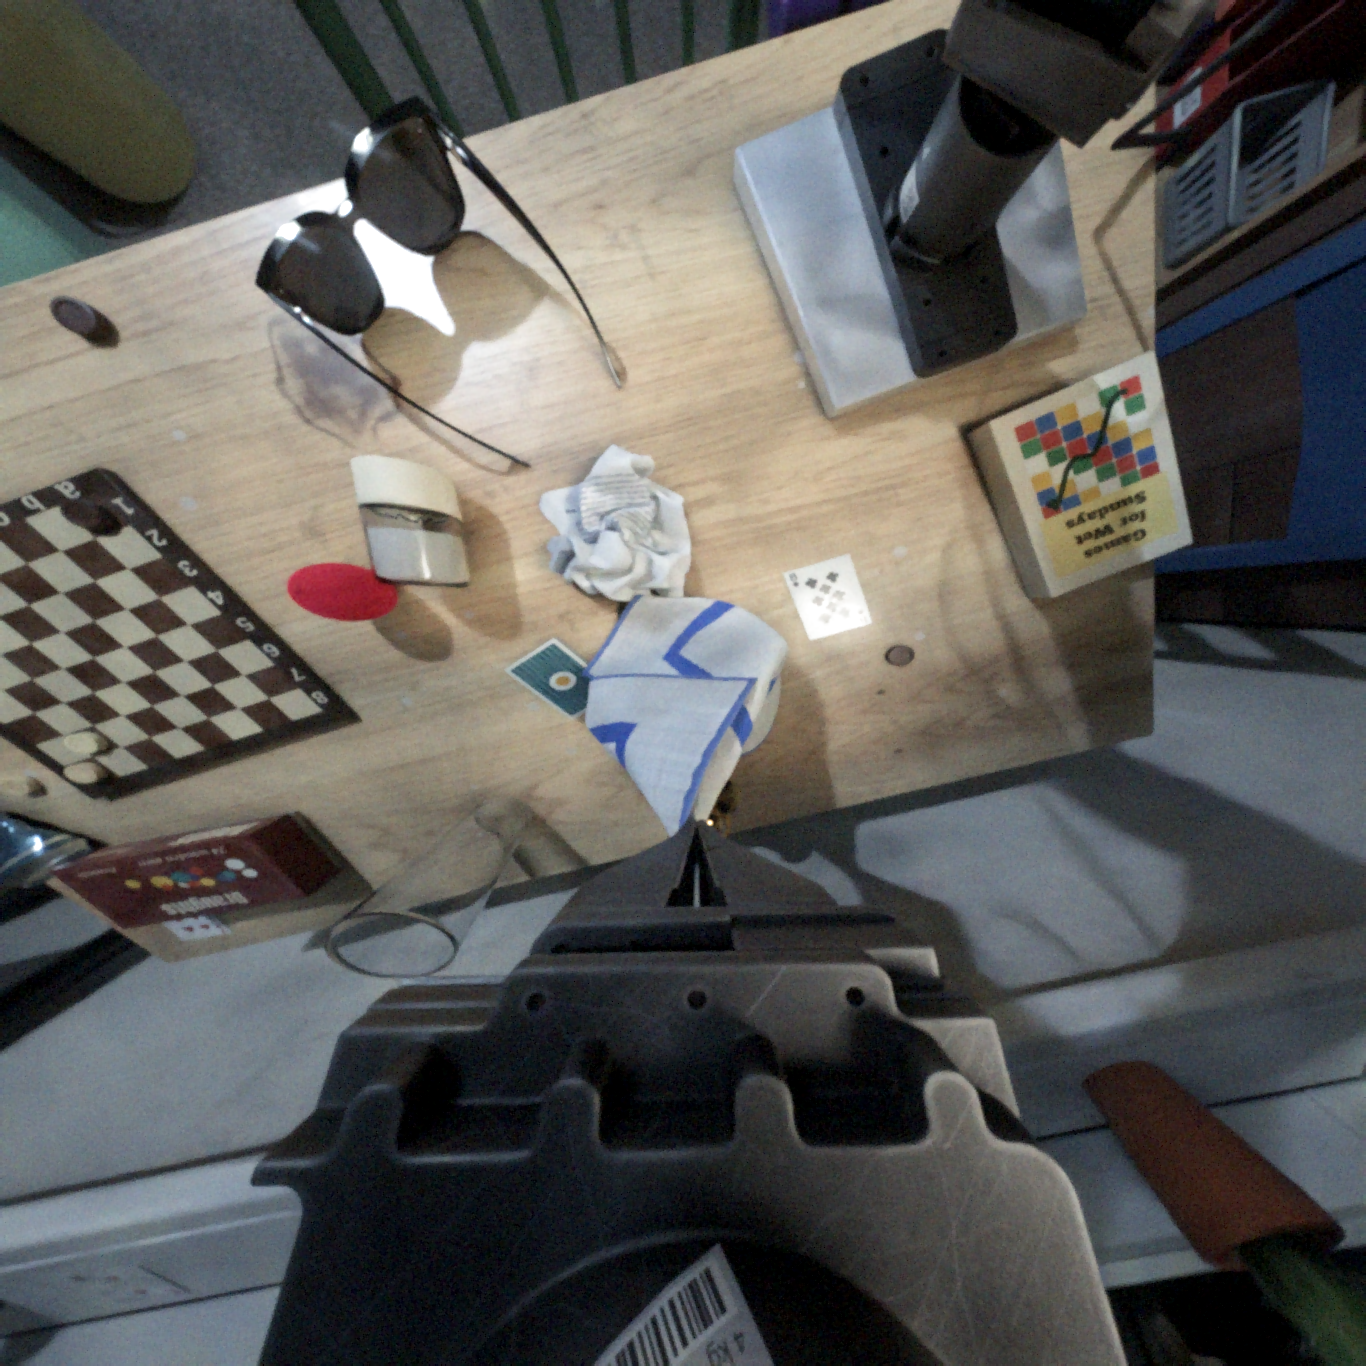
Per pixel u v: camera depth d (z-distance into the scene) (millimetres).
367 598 258
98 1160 343
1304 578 685
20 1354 312
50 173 711
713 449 274
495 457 269
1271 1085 275
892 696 351
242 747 330
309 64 679
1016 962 311
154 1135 352
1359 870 313
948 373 261
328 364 246
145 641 294
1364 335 326
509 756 354
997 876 390
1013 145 165
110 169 674
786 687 343
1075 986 262
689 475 279
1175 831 389
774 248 224
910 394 268
